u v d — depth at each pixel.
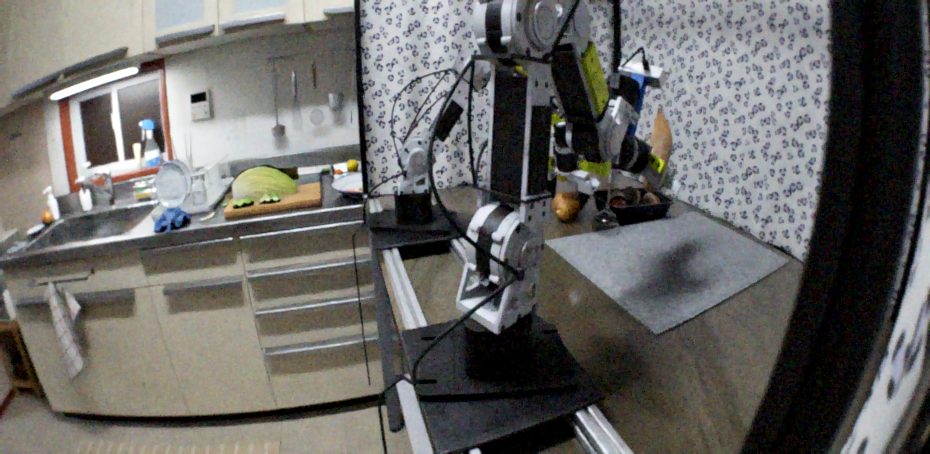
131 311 1.217
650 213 1.053
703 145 1.106
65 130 1.395
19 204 1.338
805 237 0.736
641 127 1.410
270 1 1.356
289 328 1.444
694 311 0.631
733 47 0.910
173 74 1.564
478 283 0.512
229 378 1.419
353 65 1.766
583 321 0.653
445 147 1.366
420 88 1.299
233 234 1.261
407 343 0.562
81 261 1.095
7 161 1.243
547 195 0.449
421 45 1.262
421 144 0.917
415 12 1.221
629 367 0.533
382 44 1.225
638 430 0.423
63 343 1.015
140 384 1.294
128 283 1.190
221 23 1.282
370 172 1.321
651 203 1.060
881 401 0.059
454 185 1.413
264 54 1.694
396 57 1.243
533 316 0.611
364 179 1.294
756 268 0.742
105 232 1.483
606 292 0.727
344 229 1.377
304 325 1.460
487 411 0.437
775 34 0.753
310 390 1.542
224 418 1.530
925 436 0.108
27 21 0.923
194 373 1.365
